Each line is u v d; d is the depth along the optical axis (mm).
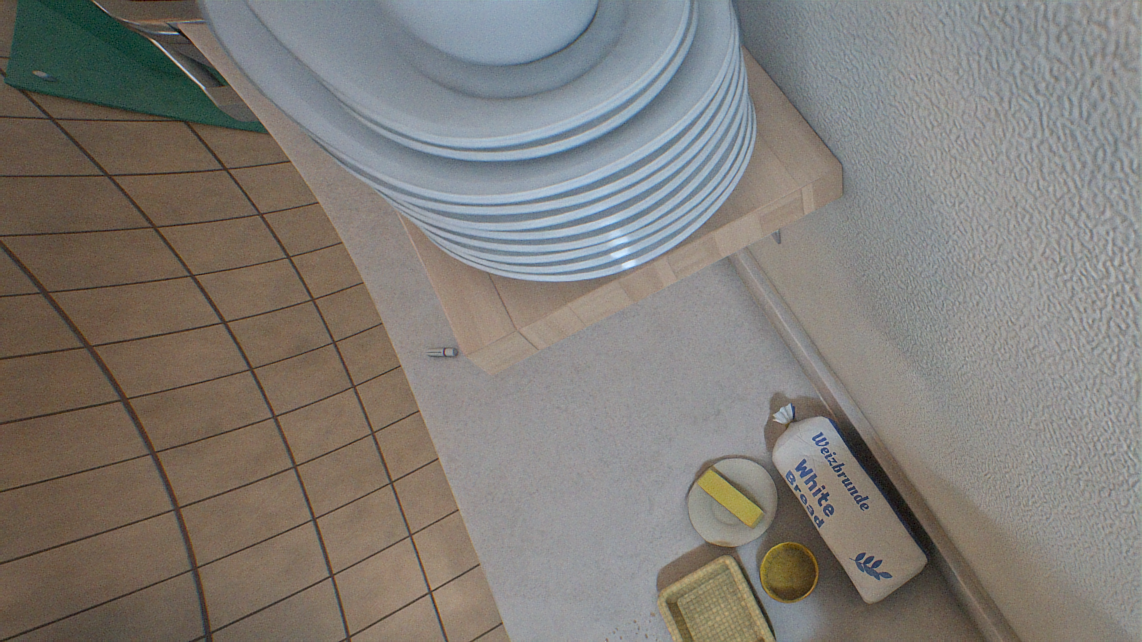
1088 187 267
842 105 438
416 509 1940
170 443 2047
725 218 476
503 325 445
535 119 346
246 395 2103
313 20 371
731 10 399
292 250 2317
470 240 394
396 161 358
